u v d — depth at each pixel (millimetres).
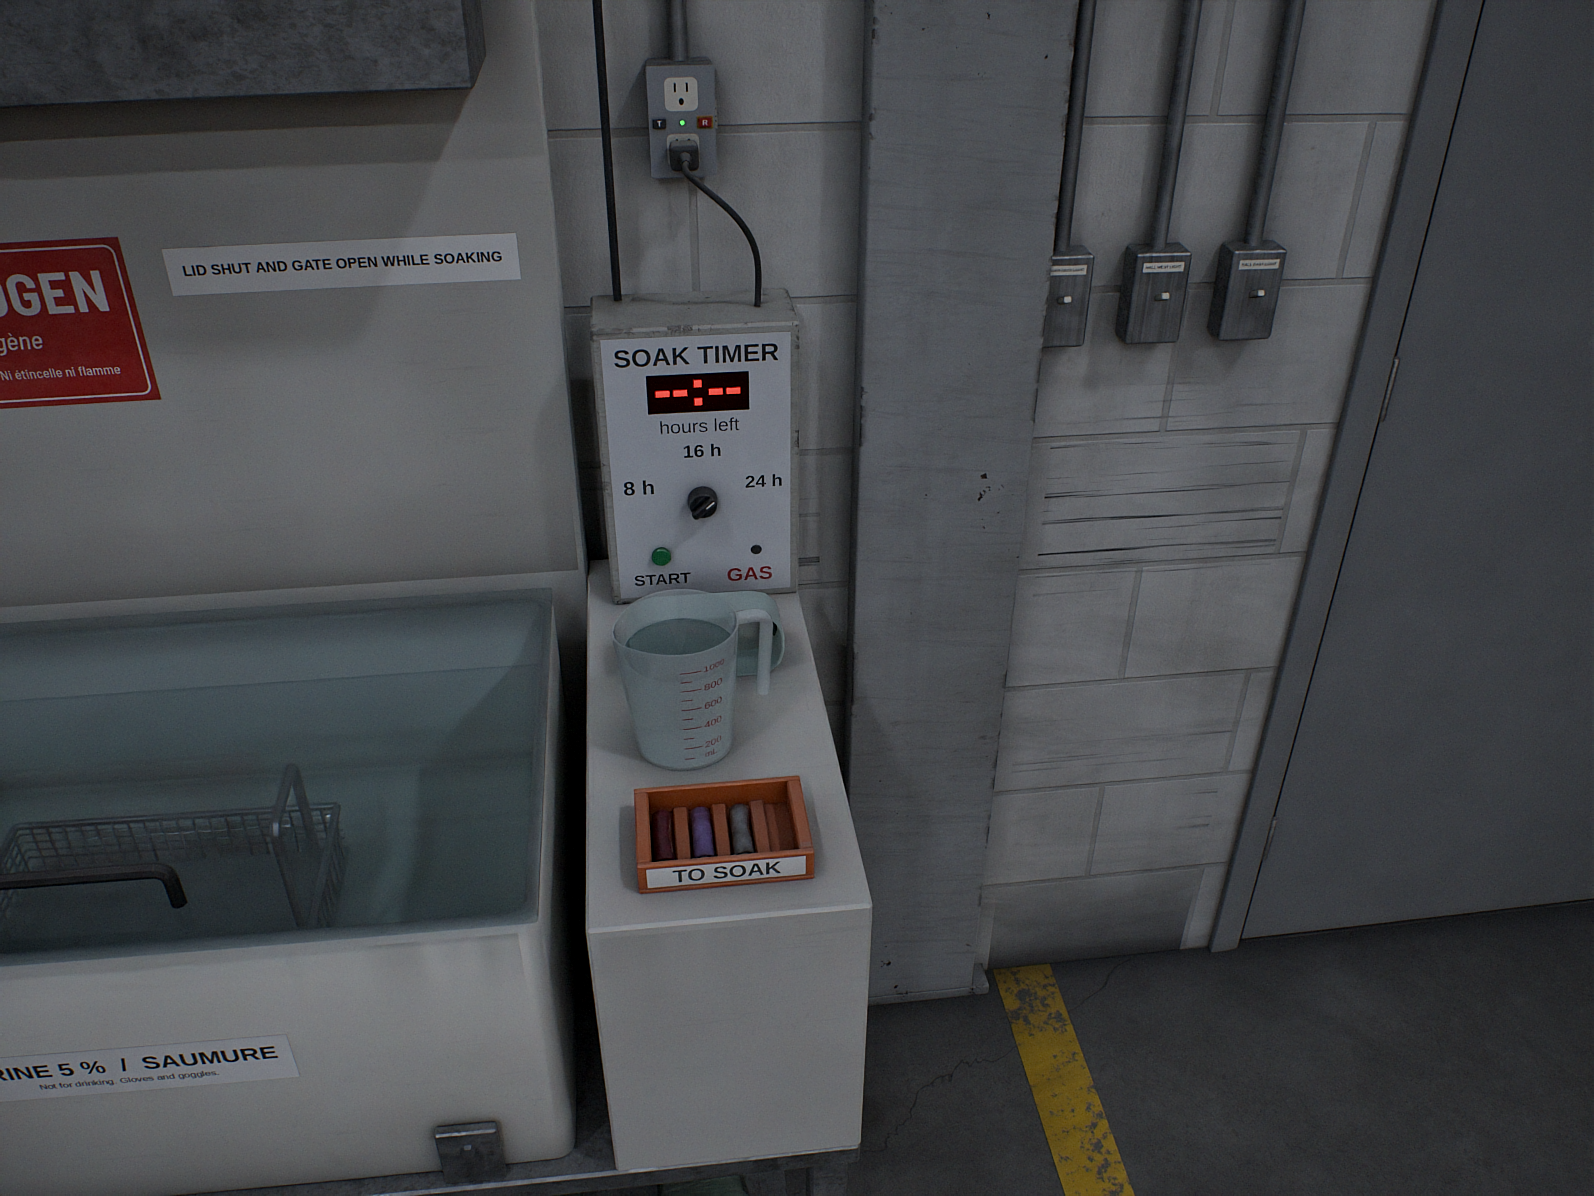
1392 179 1571
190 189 1304
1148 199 1546
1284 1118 2005
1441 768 2138
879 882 2033
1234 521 1813
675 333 1382
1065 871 2146
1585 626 2011
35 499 1460
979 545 1720
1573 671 2059
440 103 1293
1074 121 1461
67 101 1109
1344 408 1732
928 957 2142
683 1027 1213
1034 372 1595
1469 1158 1943
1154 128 1501
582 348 1555
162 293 1356
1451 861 2268
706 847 1184
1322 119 1519
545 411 1486
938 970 2162
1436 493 1835
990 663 1828
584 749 1754
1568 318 1709
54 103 1109
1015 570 1749
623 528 1500
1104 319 1623
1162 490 1770
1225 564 1851
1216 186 1548
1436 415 1765
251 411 1439
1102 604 1861
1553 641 2018
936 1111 2018
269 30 1102
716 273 1527
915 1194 1899
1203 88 1482
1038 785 2034
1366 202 1583
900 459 1636
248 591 1559
